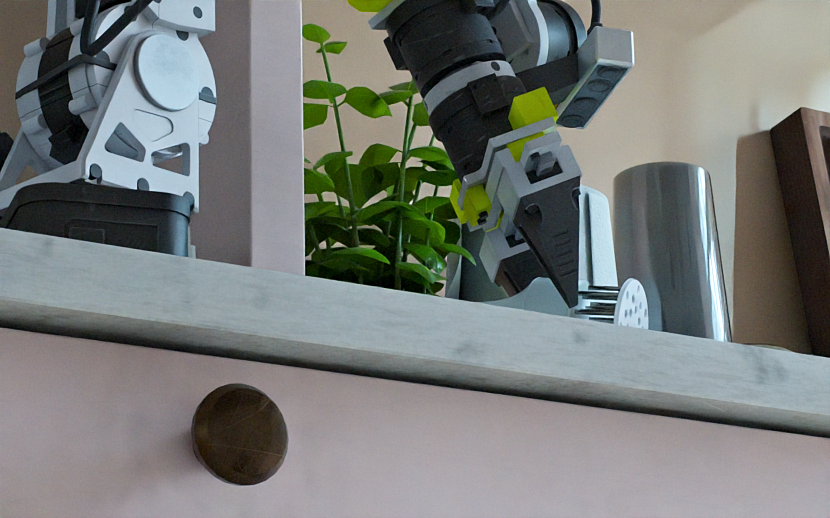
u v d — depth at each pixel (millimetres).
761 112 2073
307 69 1822
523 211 1311
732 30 2084
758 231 2030
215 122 1511
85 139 1130
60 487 909
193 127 1179
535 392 1053
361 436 990
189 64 1183
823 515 1117
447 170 1576
